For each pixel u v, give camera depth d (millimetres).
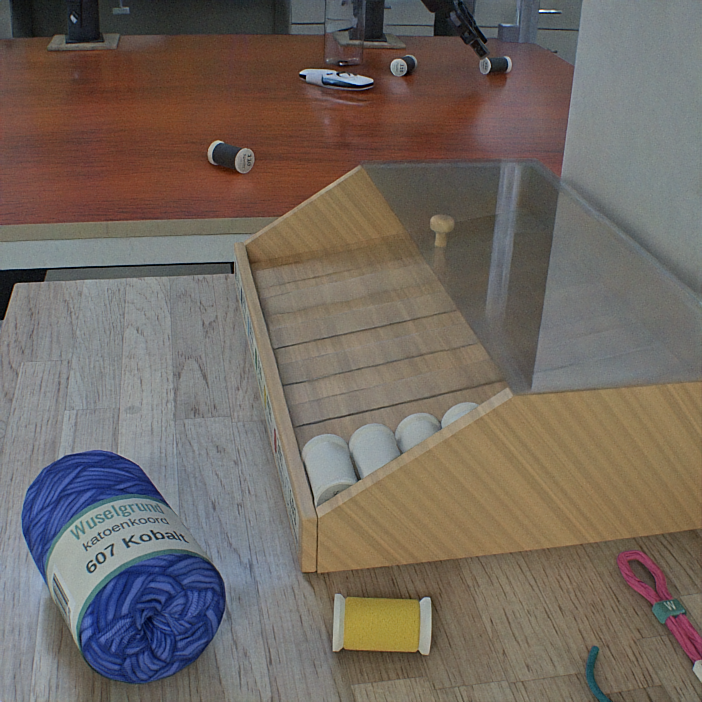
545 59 1963
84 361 802
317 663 520
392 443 611
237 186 1159
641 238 832
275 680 507
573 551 612
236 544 605
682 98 746
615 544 620
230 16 3625
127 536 482
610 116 876
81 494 513
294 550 603
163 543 481
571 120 964
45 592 556
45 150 1267
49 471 535
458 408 627
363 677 512
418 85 1681
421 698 500
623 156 856
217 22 3627
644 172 819
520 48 2058
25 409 732
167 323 870
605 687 510
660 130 785
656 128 792
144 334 849
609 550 614
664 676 518
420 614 518
